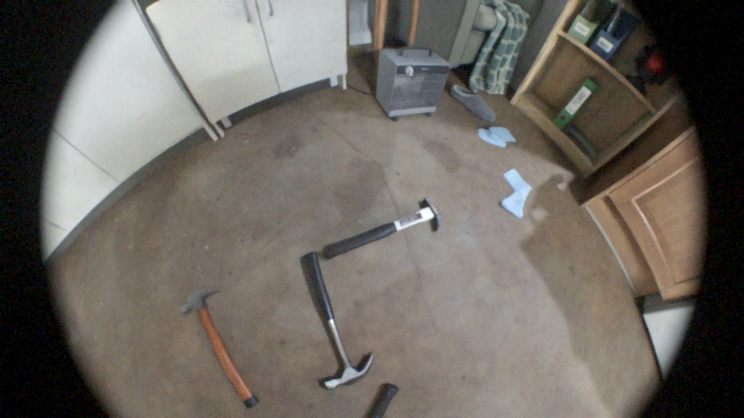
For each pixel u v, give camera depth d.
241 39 0.406
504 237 0.537
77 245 0.357
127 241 0.424
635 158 0.387
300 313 0.417
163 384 0.266
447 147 0.682
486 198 0.595
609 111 0.564
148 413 0.205
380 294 0.452
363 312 0.431
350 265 0.478
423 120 0.742
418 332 0.416
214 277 0.428
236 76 0.494
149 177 0.550
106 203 0.451
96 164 0.307
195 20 0.277
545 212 0.593
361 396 0.342
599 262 0.513
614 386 0.284
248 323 0.391
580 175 0.723
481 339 0.408
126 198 0.497
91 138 0.251
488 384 0.354
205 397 0.283
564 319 0.423
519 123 0.832
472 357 0.388
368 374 0.367
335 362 0.374
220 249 0.463
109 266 0.369
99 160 0.311
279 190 0.557
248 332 0.381
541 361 0.371
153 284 0.385
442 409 0.329
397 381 0.362
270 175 0.579
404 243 0.512
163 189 0.530
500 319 0.431
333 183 0.578
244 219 0.508
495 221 0.560
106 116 0.260
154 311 0.352
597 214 0.583
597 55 0.393
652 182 0.299
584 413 0.265
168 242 0.449
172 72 0.350
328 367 0.368
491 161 0.674
